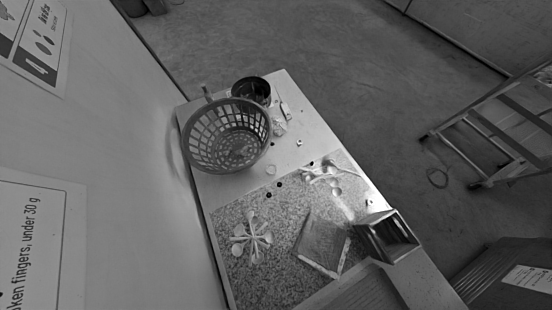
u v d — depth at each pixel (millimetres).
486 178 1390
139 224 363
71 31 428
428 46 2487
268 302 508
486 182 1367
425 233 1353
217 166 710
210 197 652
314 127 801
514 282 829
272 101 876
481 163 1632
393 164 1627
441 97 2024
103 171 337
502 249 1125
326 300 488
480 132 1592
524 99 2009
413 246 478
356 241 582
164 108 808
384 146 1718
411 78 2175
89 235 262
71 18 451
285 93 902
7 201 196
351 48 2465
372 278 533
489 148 1707
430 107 1953
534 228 1370
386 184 1537
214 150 740
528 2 1793
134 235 339
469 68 2263
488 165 1622
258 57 2368
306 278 535
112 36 630
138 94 621
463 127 1825
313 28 2705
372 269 513
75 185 274
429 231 1360
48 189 238
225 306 541
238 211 627
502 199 1475
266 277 536
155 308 312
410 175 1576
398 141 1745
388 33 2640
